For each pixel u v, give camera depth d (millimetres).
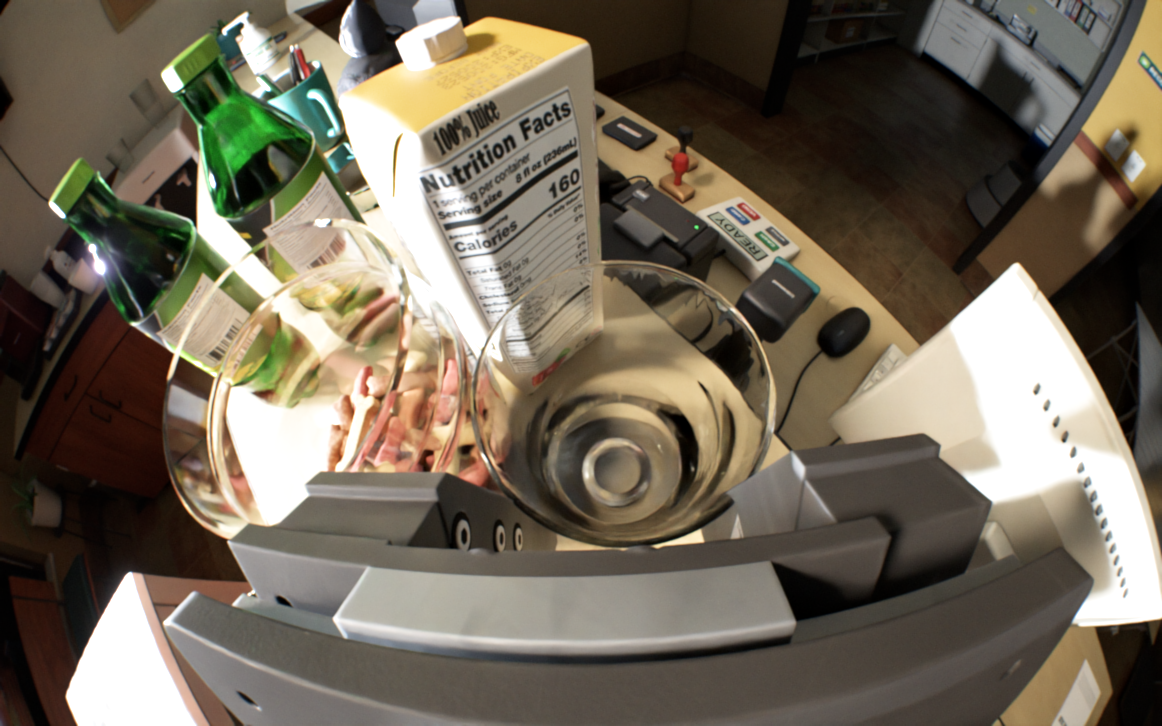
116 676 146
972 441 234
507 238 135
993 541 223
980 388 223
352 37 156
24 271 462
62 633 508
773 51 1613
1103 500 141
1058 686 322
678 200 725
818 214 1687
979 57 2028
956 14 1895
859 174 1805
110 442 863
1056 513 173
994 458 218
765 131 1919
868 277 1556
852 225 1665
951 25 2029
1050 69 1414
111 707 127
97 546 1105
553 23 1465
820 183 1767
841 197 1733
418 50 96
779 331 447
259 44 500
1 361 448
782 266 484
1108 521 136
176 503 1272
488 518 78
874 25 2591
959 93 2375
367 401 187
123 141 621
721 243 658
